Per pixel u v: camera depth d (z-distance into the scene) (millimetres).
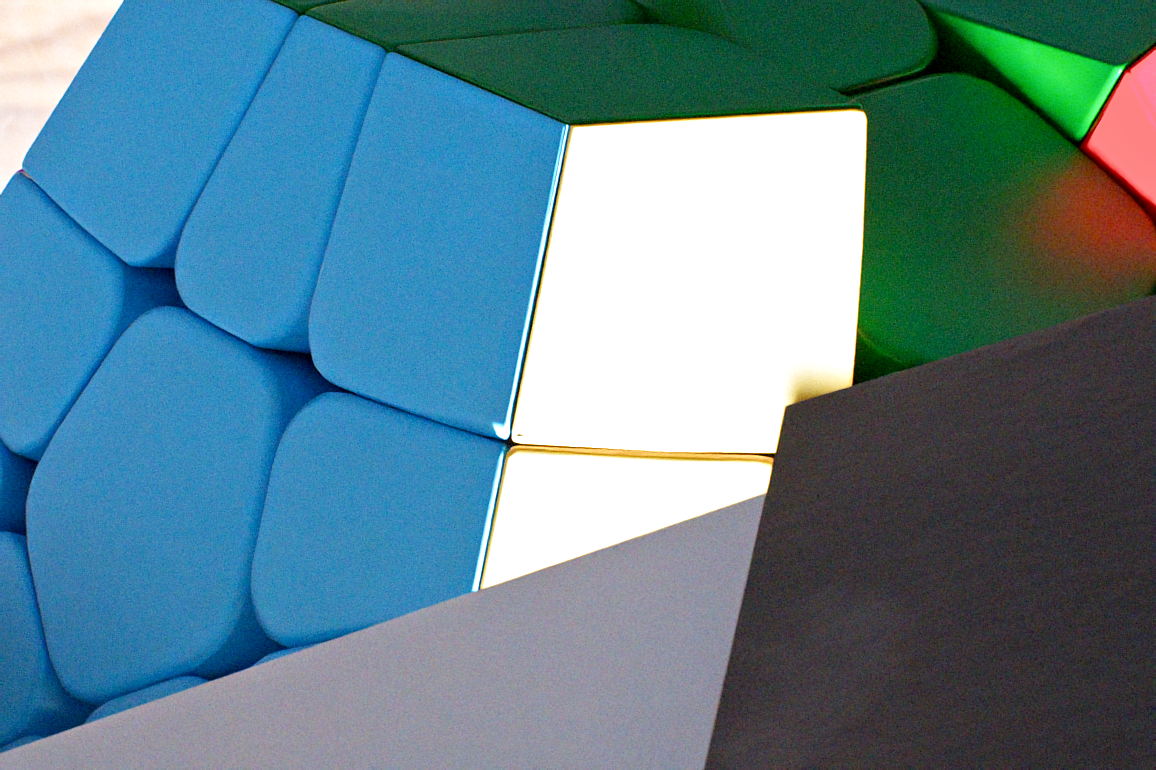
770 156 118
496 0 132
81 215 138
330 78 127
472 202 119
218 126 132
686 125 117
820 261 118
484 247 117
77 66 398
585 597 63
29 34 397
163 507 128
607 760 56
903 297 122
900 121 128
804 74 128
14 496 138
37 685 131
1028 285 125
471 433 116
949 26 132
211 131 132
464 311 117
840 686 50
